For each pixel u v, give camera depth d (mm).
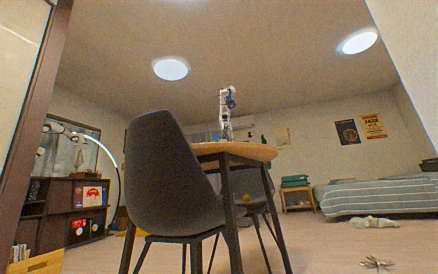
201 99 4077
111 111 4171
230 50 2719
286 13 2202
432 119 637
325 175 4188
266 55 2884
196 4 2007
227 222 663
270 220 3274
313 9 2180
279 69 3257
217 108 4583
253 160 1045
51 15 1642
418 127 3709
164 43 2489
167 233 689
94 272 1582
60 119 3115
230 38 2502
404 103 3955
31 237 2188
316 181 4204
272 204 1093
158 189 659
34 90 1417
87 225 2787
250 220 2914
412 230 2024
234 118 4996
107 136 3956
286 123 4779
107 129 3987
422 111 670
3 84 1285
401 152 3922
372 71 3555
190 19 2176
